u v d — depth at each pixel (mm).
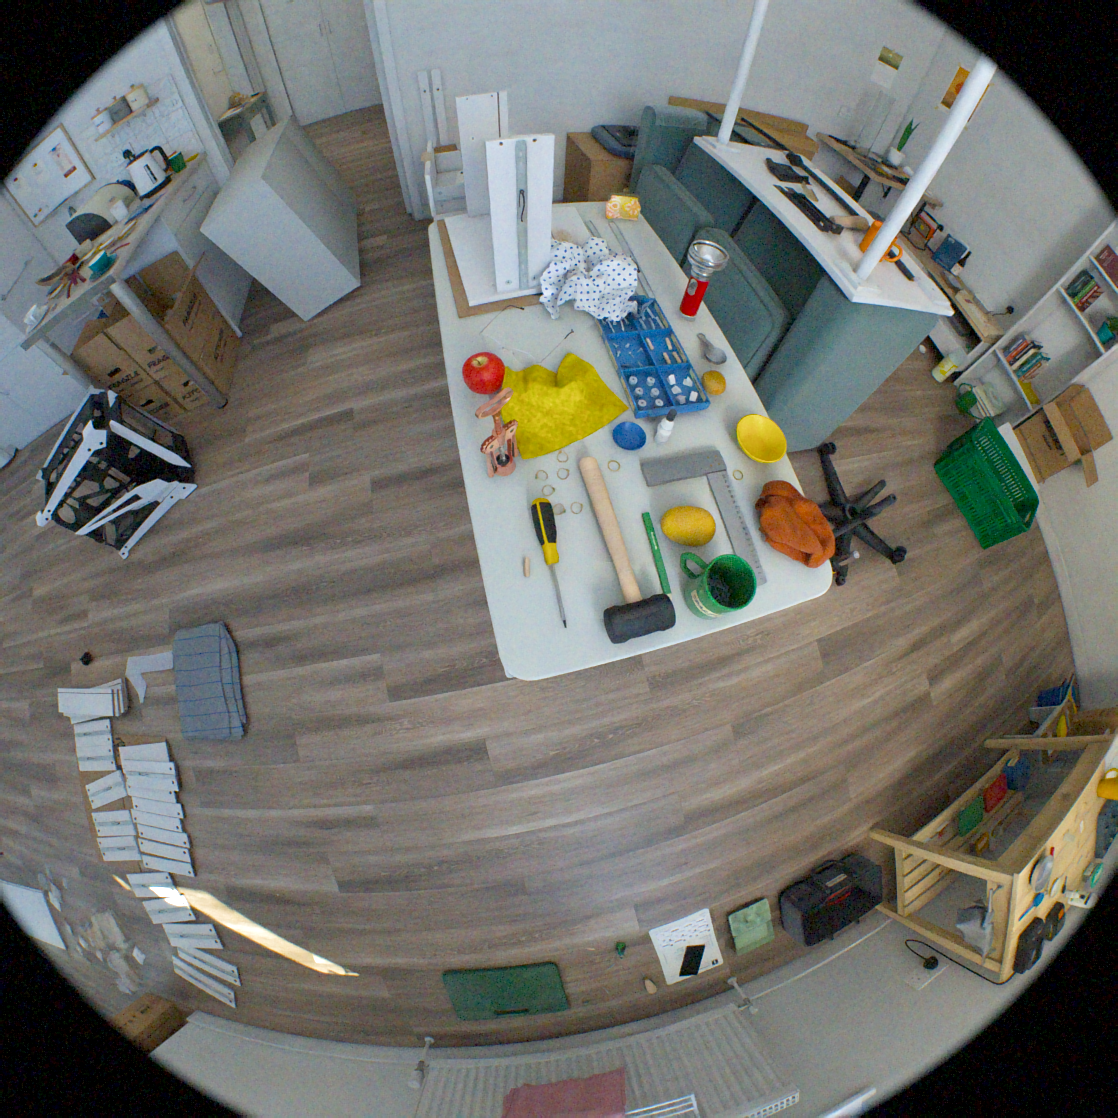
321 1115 379
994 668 1318
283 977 884
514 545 681
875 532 1511
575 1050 745
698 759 1246
